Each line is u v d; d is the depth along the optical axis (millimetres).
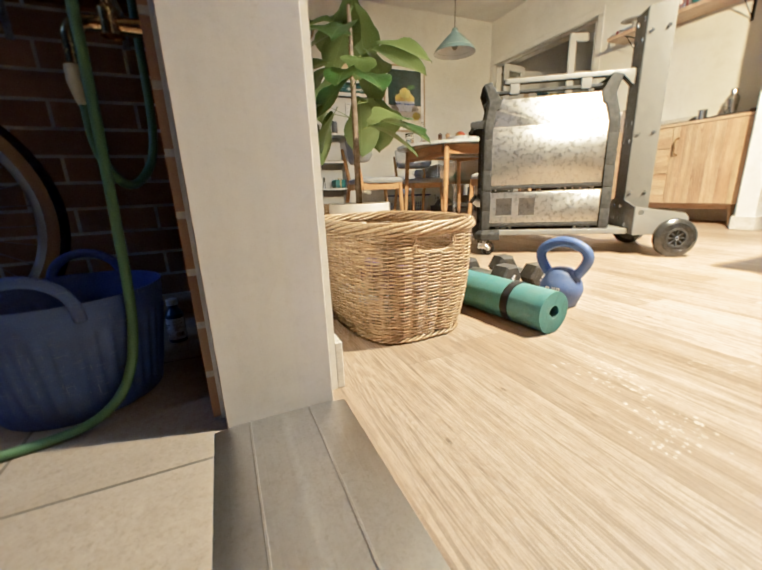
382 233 784
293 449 540
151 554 393
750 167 2503
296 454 529
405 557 375
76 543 409
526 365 772
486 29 5254
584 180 1850
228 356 571
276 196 545
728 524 402
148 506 455
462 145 3157
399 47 1769
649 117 1771
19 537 419
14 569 383
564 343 871
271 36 496
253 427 594
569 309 1102
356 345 904
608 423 577
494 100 1844
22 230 1222
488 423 588
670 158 3049
